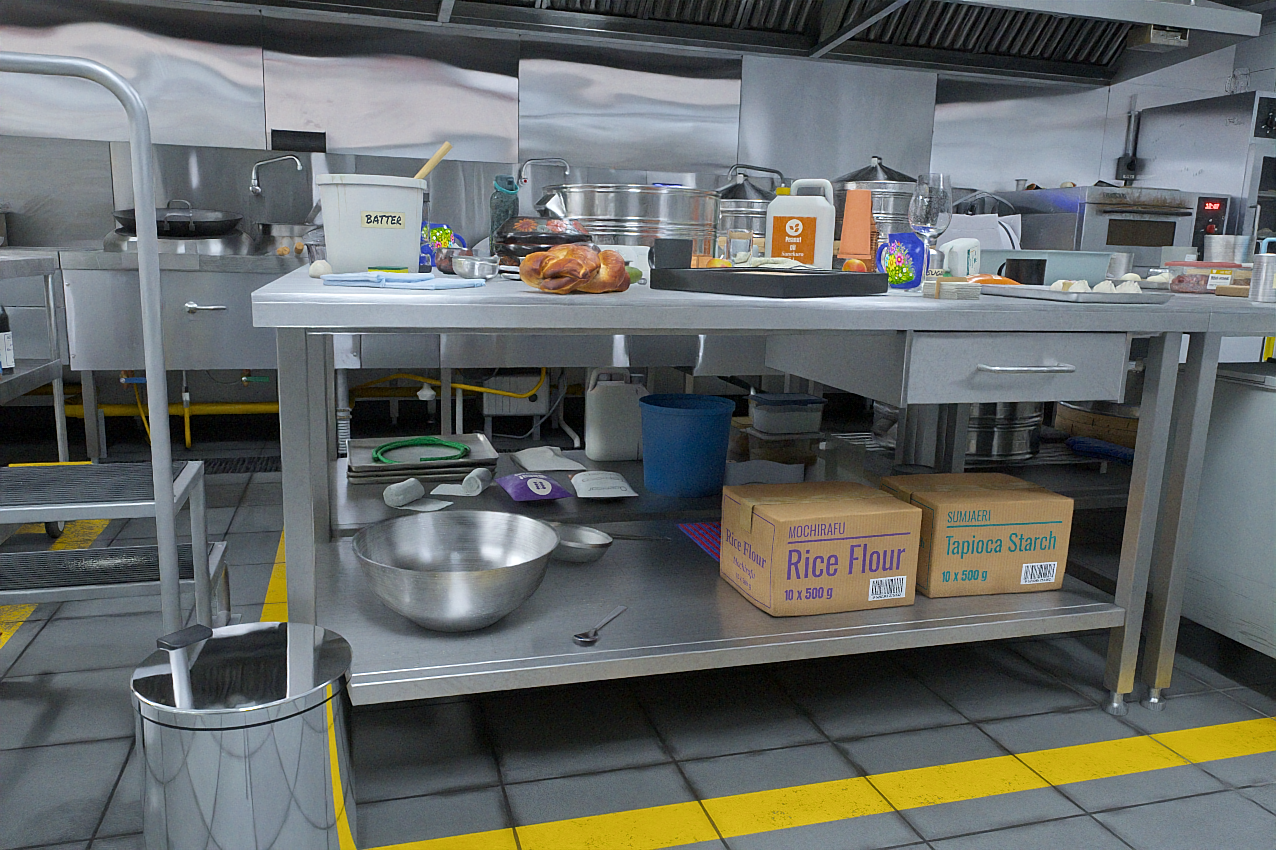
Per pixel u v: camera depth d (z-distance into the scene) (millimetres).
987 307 1539
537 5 4306
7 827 1383
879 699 1865
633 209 2472
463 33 4375
